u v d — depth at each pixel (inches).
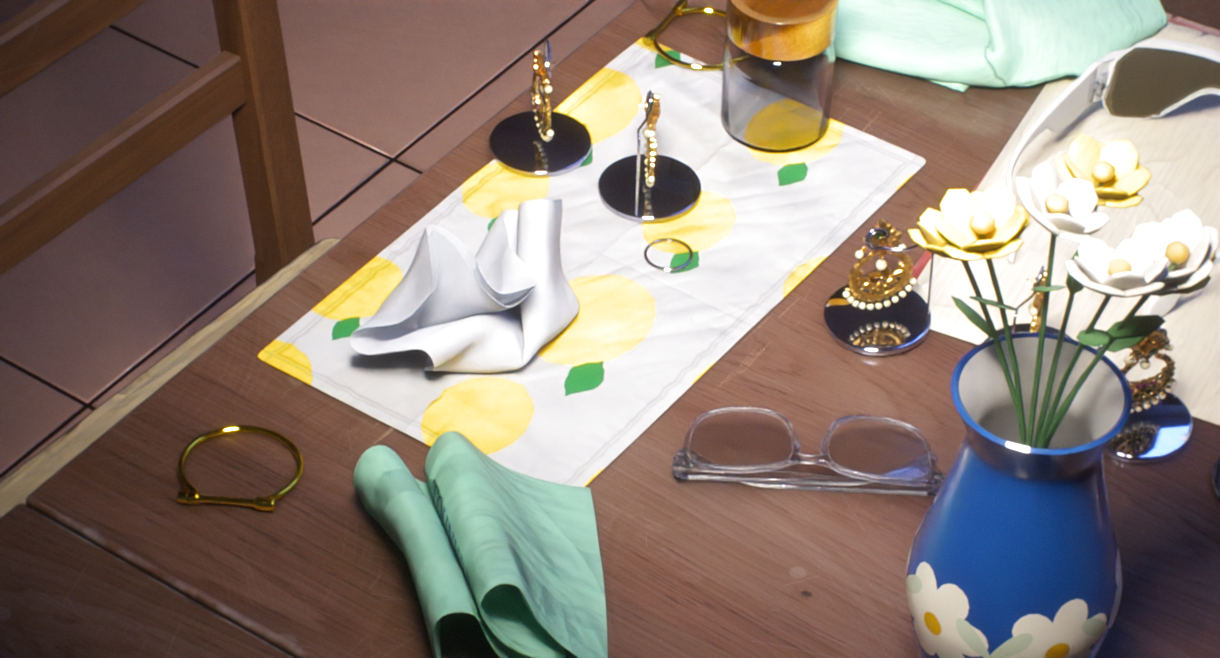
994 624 59.34
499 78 127.25
